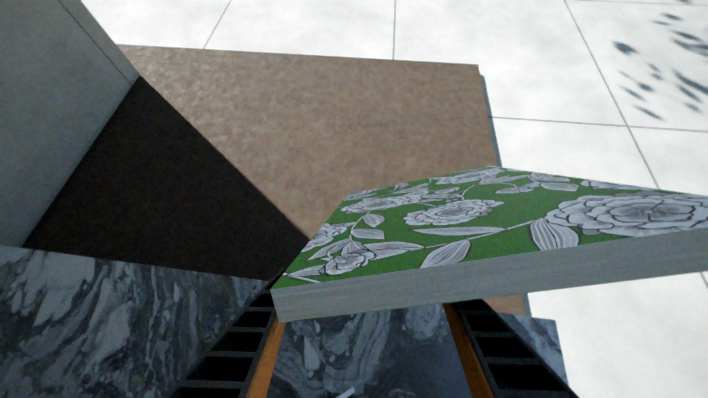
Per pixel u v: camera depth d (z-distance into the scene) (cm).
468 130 164.0
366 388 41.7
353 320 46.2
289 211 139.8
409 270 8.4
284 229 135.2
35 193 135.6
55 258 51.8
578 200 11.3
